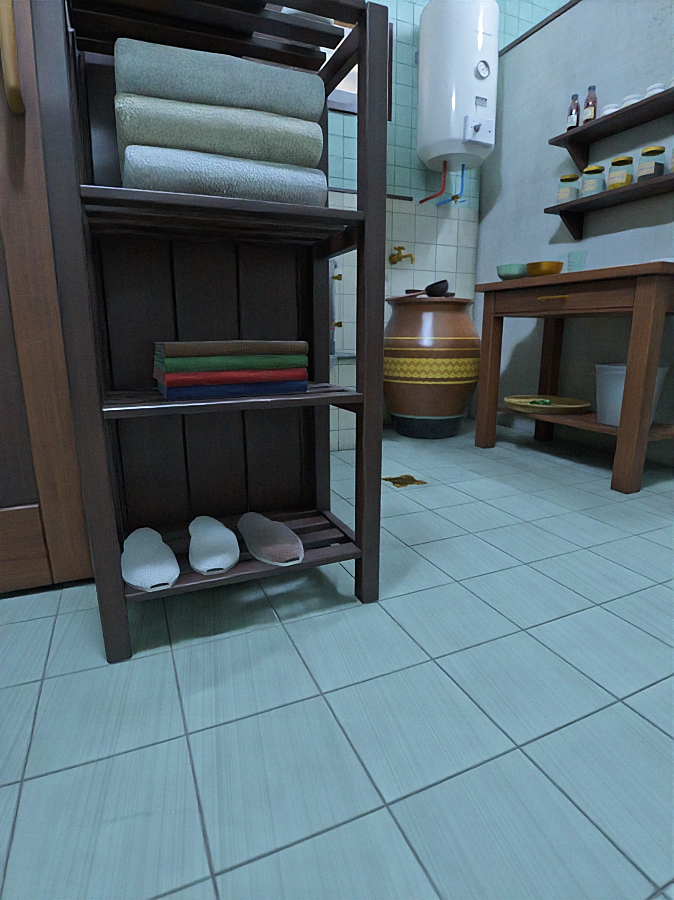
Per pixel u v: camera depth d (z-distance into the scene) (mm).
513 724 672
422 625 911
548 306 1878
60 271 652
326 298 1077
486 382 2241
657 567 1124
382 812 546
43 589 1035
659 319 1515
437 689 743
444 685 752
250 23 767
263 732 662
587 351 2290
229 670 788
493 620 924
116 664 799
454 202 2603
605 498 1607
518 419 2753
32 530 983
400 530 1356
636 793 560
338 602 992
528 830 521
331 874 479
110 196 657
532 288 1943
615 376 1755
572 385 2389
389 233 2672
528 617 932
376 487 934
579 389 2354
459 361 2329
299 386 880
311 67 905
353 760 617
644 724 664
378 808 553
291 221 843
